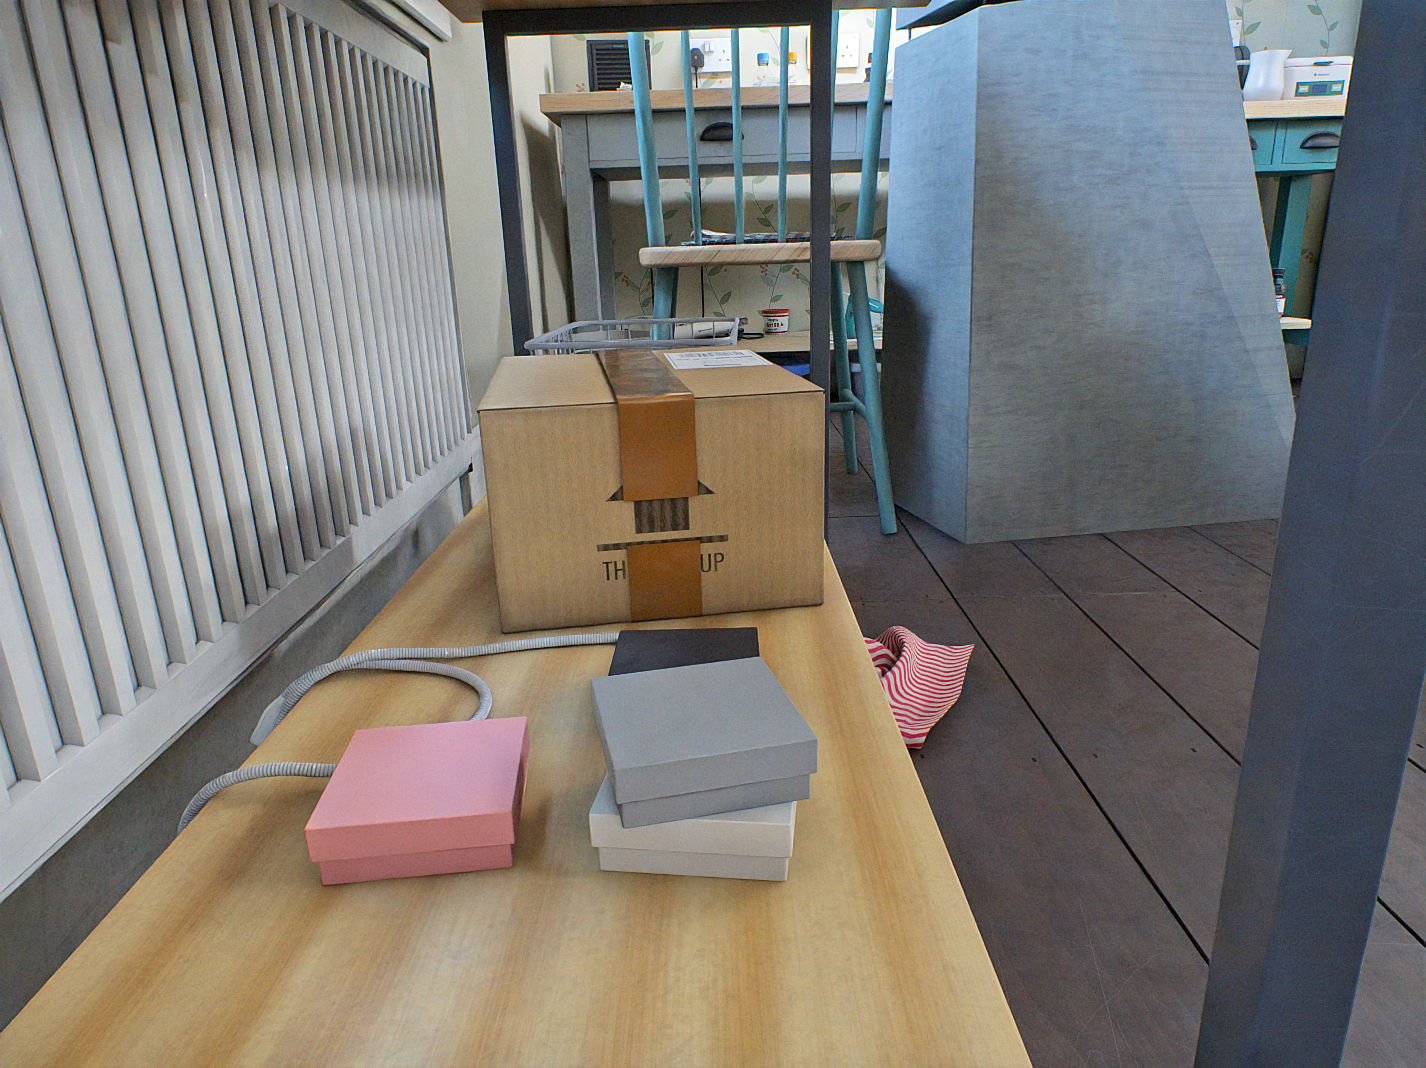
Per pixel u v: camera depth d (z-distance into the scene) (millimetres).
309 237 788
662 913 352
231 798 437
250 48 689
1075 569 1326
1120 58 1304
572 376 702
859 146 2217
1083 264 1369
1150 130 1336
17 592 454
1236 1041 252
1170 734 884
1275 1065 246
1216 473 1489
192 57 611
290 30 768
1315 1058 245
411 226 1050
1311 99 2290
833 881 366
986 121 1296
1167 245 1383
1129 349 1413
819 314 1254
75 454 487
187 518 588
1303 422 215
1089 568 1328
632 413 583
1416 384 192
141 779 657
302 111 787
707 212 2784
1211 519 1508
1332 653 210
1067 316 1385
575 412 578
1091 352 1405
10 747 444
